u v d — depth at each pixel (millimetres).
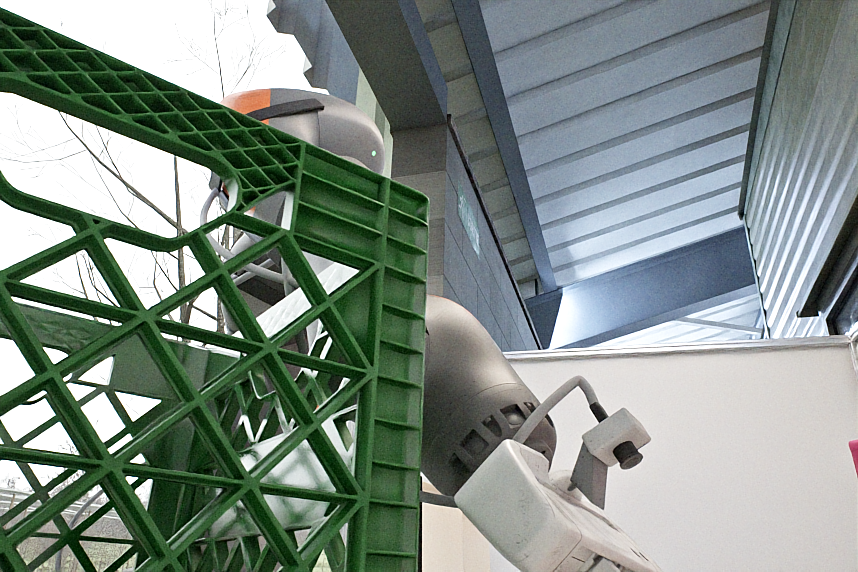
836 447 1587
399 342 355
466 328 540
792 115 2635
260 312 869
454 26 3103
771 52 2865
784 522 1543
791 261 2865
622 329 4938
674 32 3440
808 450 1597
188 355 614
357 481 311
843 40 2023
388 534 313
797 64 2505
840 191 2194
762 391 1676
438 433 490
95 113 289
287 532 420
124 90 301
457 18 3055
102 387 562
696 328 7113
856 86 1961
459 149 2569
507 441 415
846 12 1987
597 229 4933
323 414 305
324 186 354
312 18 2271
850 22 1958
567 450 1716
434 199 2304
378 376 330
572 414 1753
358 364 331
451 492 487
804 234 2640
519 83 3503
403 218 380
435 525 1455
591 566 413
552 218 4673
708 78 3796
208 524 259
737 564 1528
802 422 1626
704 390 1707
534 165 4120
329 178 363
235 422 931
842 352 1675
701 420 1678
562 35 3306
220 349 605
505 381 508
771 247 3207
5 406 236
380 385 338
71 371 256
